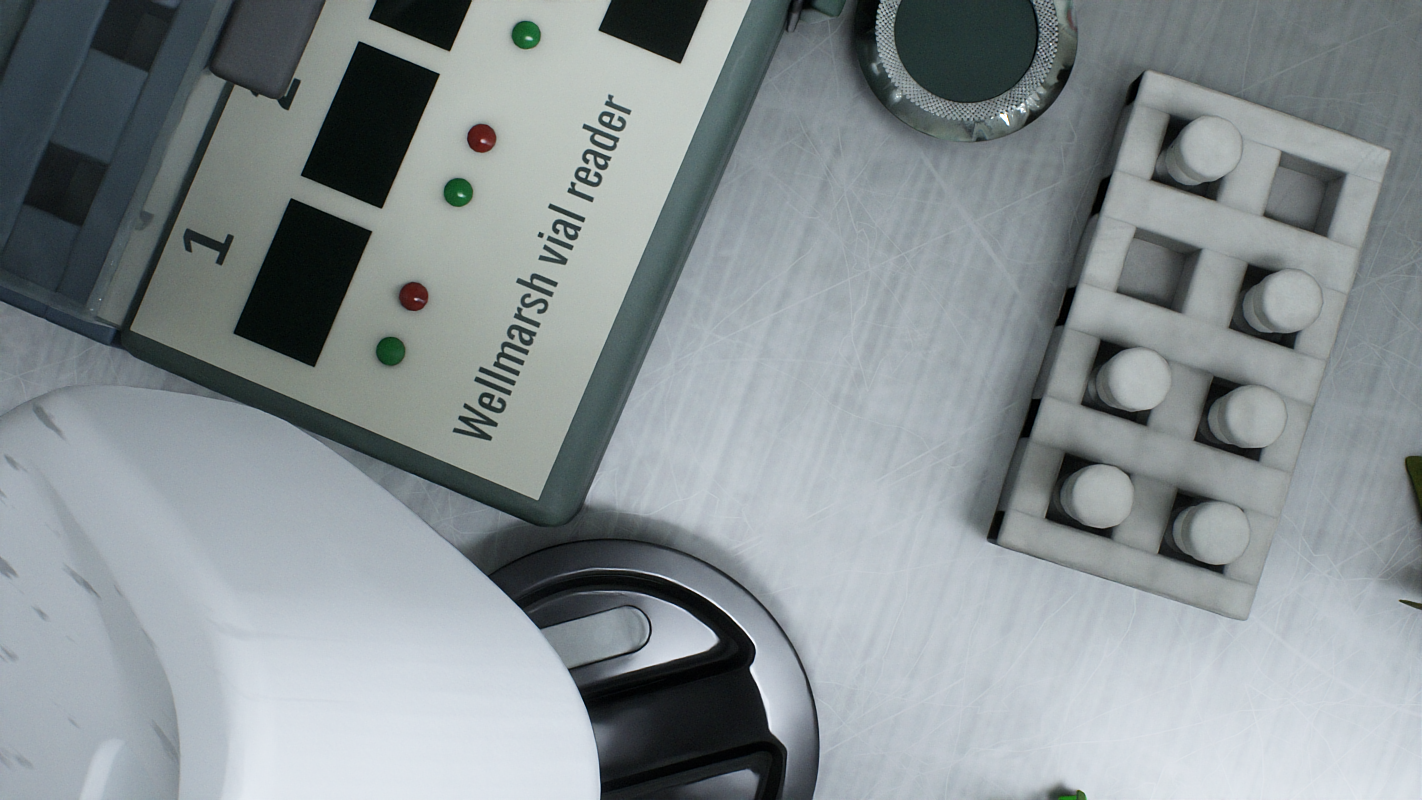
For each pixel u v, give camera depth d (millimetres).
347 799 311
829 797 706
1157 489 683
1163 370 659
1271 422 658
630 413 708
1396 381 710
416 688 321
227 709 306
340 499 348
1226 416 659
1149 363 659
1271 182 686
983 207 711
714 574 660
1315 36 713
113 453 333
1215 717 707
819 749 659
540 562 660
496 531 707
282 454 354
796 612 707
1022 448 691
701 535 708
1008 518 682
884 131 711
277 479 345
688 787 667
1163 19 712
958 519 708
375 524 346
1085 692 707
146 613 319
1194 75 712
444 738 321
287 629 315
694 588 660
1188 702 707
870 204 710
